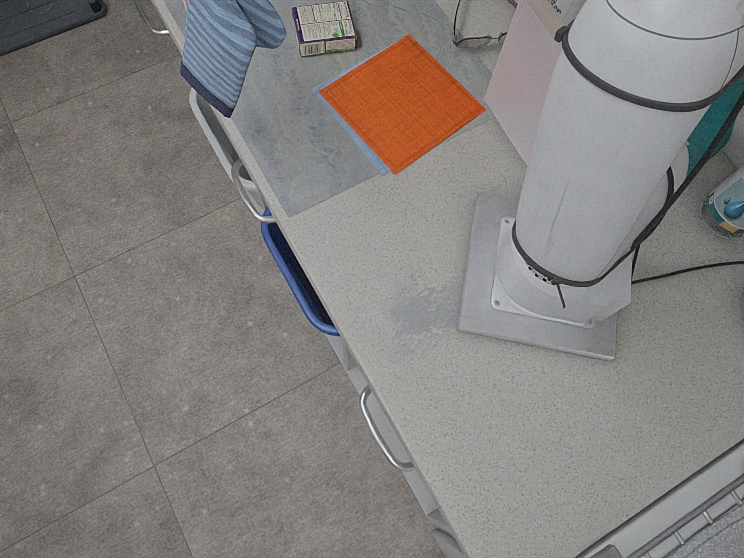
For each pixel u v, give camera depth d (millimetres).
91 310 1605
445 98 804
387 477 1472
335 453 1489
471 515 614
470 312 679
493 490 624
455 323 689
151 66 1911
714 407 664
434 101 802
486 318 677
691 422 657
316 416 1521
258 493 1448
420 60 827
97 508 1424
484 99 805
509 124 770
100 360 1555
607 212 333
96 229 1693
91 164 1771
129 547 1395
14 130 1805
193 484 1451
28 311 1598
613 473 634
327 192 748
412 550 1413
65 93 1861
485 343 683
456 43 817
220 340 1586
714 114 669
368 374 665
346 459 1484
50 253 1662
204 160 1788
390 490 1461
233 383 1545
